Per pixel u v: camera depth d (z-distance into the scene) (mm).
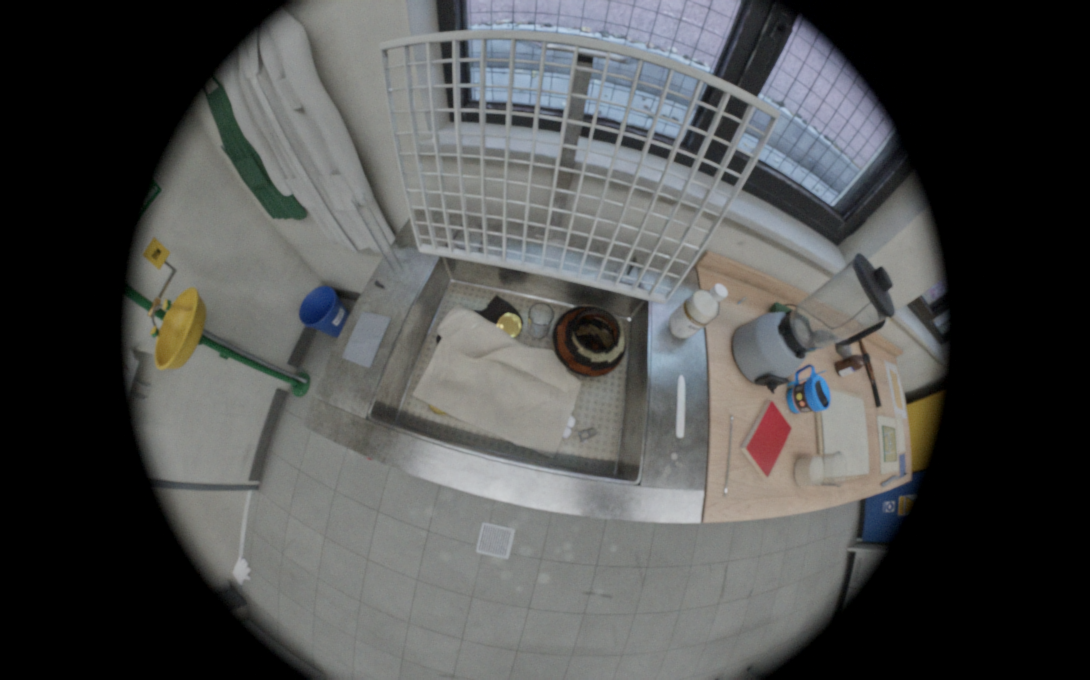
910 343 566
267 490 986
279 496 991
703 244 383
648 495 448
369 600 833
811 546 973
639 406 563
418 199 744
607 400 659
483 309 736
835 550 909
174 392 504
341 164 517
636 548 1079
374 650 676
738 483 456
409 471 440
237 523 825
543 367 665
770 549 1016
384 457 445
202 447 633
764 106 188
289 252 1124
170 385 484
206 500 806
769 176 486
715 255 671
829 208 476
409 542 1023
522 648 801
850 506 1061
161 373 438
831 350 640
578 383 659
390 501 1104
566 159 517
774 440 485
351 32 273
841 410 522
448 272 749
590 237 428
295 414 1222
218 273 705
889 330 593
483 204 412
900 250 332
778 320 479
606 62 211
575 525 1131
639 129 551
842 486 428
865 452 454
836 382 584
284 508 967
